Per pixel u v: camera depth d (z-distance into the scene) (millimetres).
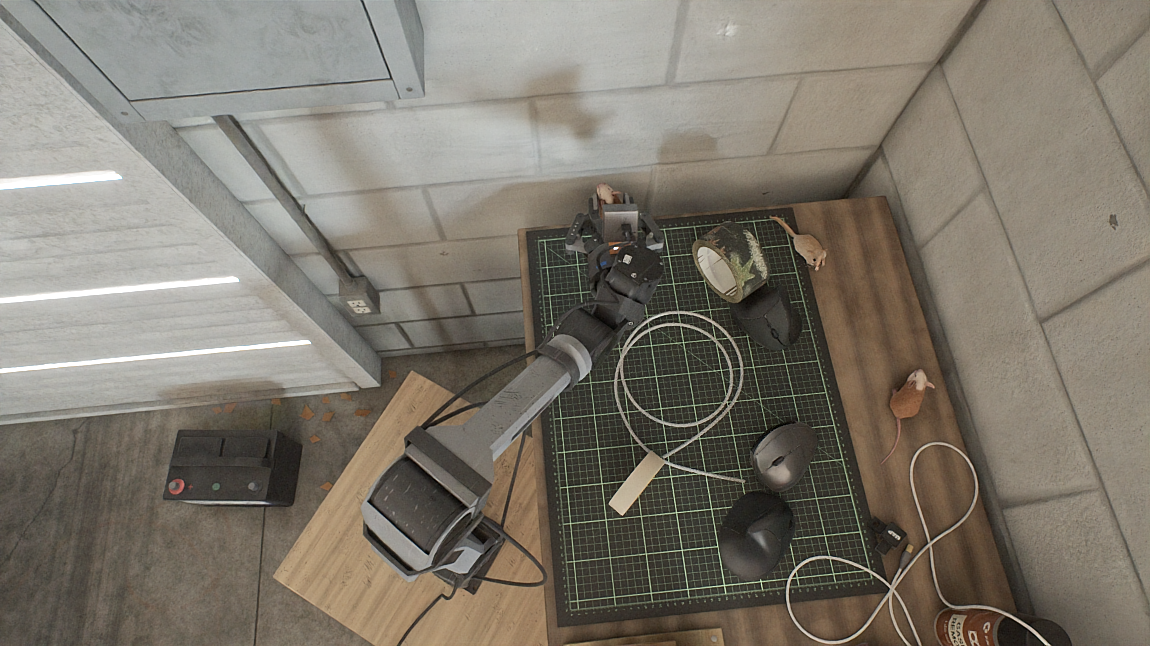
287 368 1746
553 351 728
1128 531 727
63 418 1895
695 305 1059
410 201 1197
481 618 945
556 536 931
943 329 1040
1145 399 690
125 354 1565
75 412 1870
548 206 1259
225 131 927
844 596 898
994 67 869
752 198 1305
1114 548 748
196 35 682
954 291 1003
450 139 1045
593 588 905
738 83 989
